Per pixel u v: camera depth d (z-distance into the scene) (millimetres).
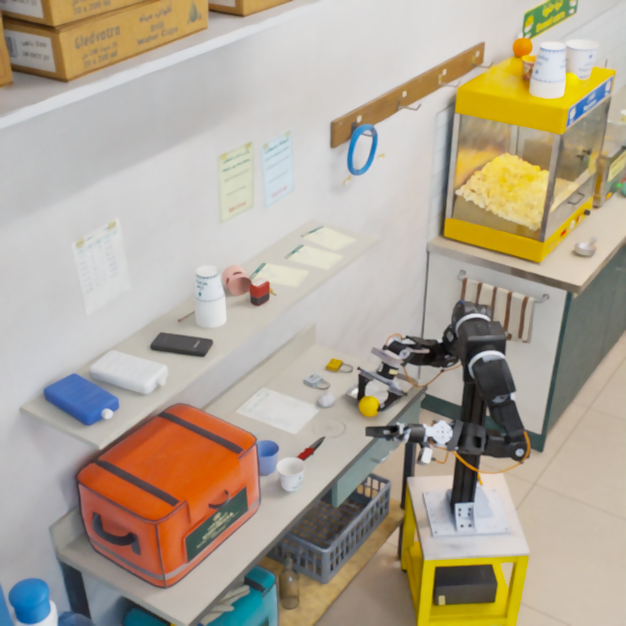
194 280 2507
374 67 2929
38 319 2070
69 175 2006
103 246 2165
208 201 2444
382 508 3207
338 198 3011
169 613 2213
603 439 4018
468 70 3472
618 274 4039
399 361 2717
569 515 3633
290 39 2511
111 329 2288
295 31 2518
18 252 1958
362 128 2868
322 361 3087
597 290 3810
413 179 3429
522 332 3604
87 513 2289
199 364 2249
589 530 3565
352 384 2979
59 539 2362
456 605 3084
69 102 1457
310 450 2696
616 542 3513
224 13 1830
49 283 2062
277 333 2969
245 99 2433
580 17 4350
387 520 3253
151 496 2185
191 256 2461
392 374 2776
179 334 2332
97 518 2262
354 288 3319
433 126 3423
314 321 3150
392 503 3324
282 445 2728
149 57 1596
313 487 2578
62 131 1949
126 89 2064
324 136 2817
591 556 3454
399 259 3556
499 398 2507
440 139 3495
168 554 2209
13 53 1508
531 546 3496
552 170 3324
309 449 2700
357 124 2921
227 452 2320
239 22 1782
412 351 2767
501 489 3105
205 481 2232
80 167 2025
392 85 3064
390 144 3188
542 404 3813
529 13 3817
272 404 2890
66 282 2105
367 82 2924
